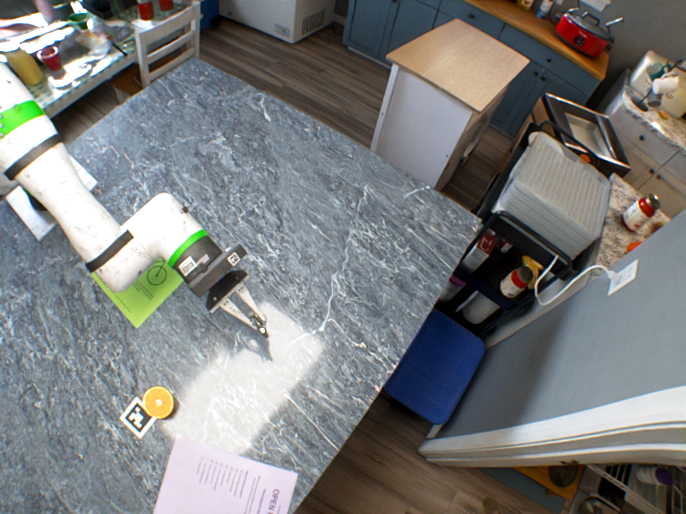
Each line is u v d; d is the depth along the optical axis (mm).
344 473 1529
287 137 1192
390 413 1689
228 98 1251
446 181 2210
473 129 1813
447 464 1474
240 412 789
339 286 972
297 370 856
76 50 1543
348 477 1522
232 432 765
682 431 443
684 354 510
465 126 1557
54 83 1413
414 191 1157
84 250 622
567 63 1966
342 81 2775
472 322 1814
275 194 1079
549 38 1951
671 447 473
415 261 1039
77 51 1559
